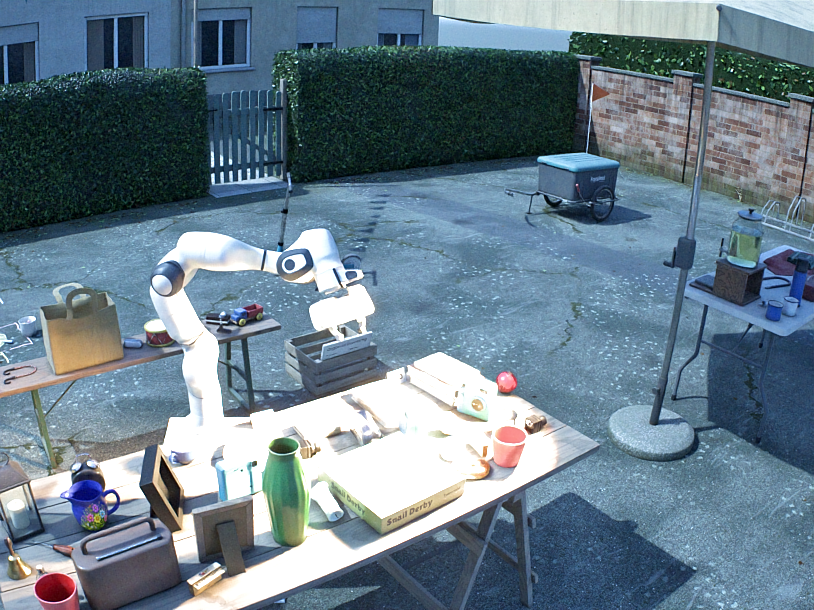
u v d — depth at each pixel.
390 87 8.729
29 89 6.192
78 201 6.862
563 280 5.699
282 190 8.145
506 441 2.138
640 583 2.543
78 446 3.270
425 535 1.809
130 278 5.434
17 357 4.087
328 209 7.423
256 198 7.789
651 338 4.706
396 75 8.756
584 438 2.232
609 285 5.631
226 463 1.837
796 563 2.553
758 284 3.450
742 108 8.536
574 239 6.757
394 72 8.726
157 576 1.495
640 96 9.892
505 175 9.283
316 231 1.986
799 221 8.064
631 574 2.596
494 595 2.515
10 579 1.471
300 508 1.673
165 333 3.310
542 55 10.273
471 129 9.754
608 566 2.650
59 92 6.398
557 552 2.743
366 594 2.510
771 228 7.626
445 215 7.347
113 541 1.464
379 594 2.513
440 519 1.852
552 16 2.190
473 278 5.669
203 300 5.075
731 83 9.039
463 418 2.341
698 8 1.745
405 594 2.517
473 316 4.974
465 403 2.347
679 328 4.873
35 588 1.351
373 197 7.938
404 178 8.871
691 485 3.145
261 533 1.764
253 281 5.456
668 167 9.735
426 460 2.006
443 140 9.538
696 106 9.139
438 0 2.621
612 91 10.294
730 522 2.862
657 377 4.180
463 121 9.600
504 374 2.469
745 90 8.877
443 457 2.115
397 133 9.051
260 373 4.103
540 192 7.461
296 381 4.029
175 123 7.243
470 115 9.678
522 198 8.162
